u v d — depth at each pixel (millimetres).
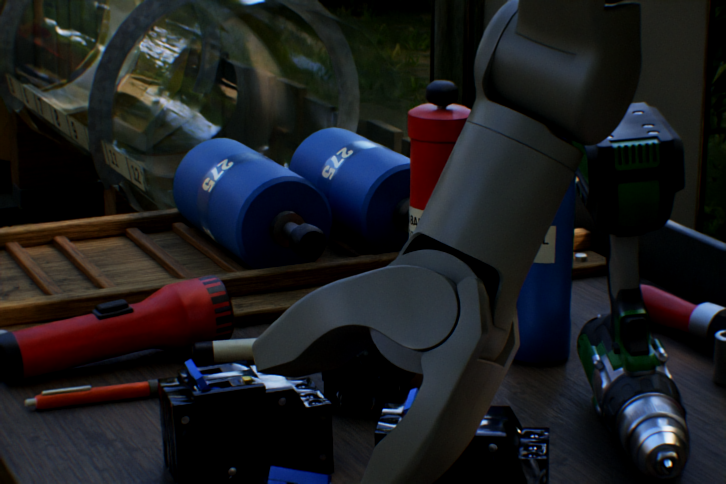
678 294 1469
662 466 1037
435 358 833
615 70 843
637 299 1126
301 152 1622
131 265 1503
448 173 862
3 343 1228
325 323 856
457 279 848
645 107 1119
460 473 993
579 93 833
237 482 1063
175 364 1285
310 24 1963
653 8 2942
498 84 862
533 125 842
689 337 1355
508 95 862
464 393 845
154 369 1274
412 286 842
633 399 1088
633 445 1058
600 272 1523
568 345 1299
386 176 1486
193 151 1578
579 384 1249
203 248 1536
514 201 844
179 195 1571
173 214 1616
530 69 847
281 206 1447
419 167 1292
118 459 1104
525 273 865
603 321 1196
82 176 2388
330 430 1075
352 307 851
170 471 1076
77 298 1352
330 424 1073
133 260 1518
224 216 1462
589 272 1518
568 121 845
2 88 2325
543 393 1230
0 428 1153
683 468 1047
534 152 843
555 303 1276
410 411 835
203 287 1302
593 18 821
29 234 1556
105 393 1202
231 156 1525
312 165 1592
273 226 1441
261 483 908
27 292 1422
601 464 1102
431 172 1287
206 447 1049
